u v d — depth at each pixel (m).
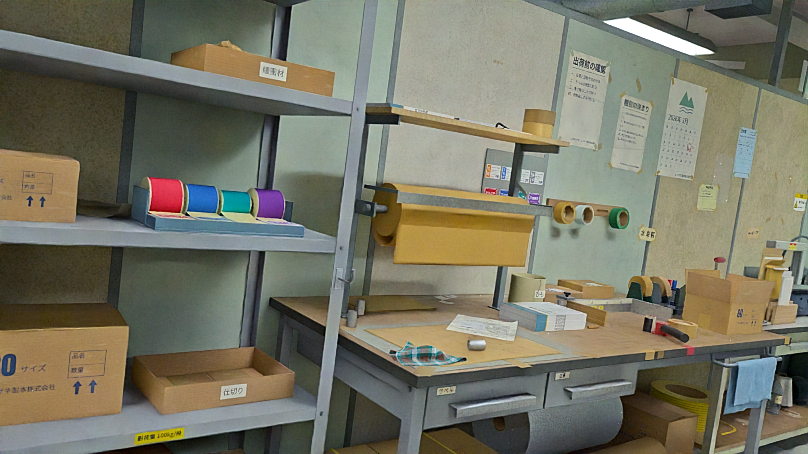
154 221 1.480
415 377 1.572
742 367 2.426
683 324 2.447
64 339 1.486
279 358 2.219
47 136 1.782
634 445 2.658
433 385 1.598
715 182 3.851
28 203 1.373
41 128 1.771
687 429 2.886
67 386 1.504
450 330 2.068
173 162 1.987
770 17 5.414
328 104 1.657
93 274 1.900
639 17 5.116
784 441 3.867
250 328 2.209
